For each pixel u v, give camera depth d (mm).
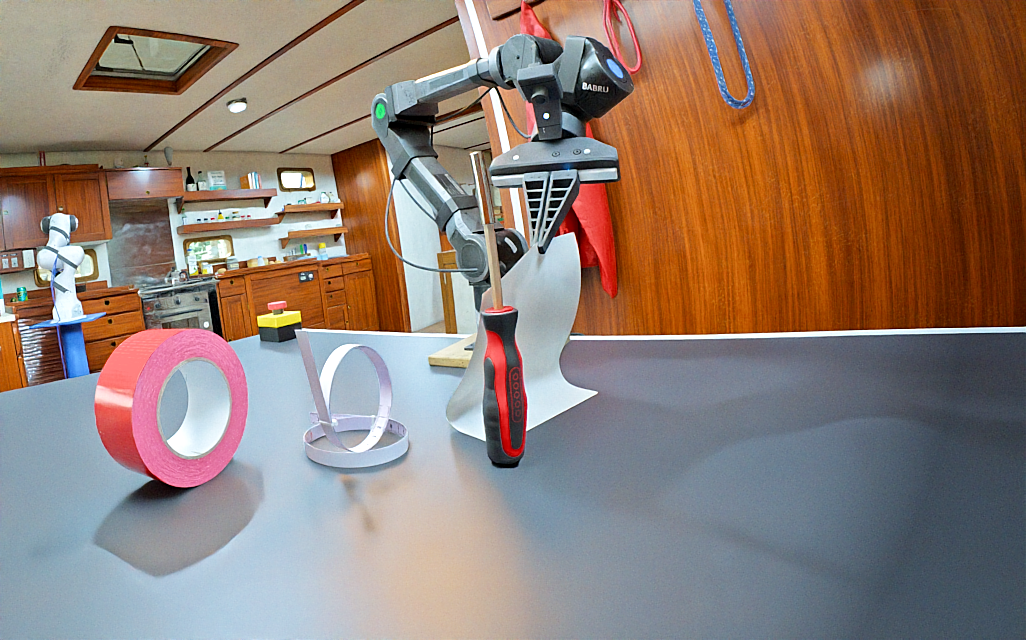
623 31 873
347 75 2710
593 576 153
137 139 3504
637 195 923
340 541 241
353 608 181
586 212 916
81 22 1704
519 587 164
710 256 779
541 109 375
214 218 4116
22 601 203
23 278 3219
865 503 102
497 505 238
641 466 222
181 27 1904
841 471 127
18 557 248
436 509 252
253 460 381
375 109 706
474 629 148
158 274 3821
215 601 201
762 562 110
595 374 400
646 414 283
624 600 131
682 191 824
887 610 61
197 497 324
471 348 560
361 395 513
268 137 4035
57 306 2239
